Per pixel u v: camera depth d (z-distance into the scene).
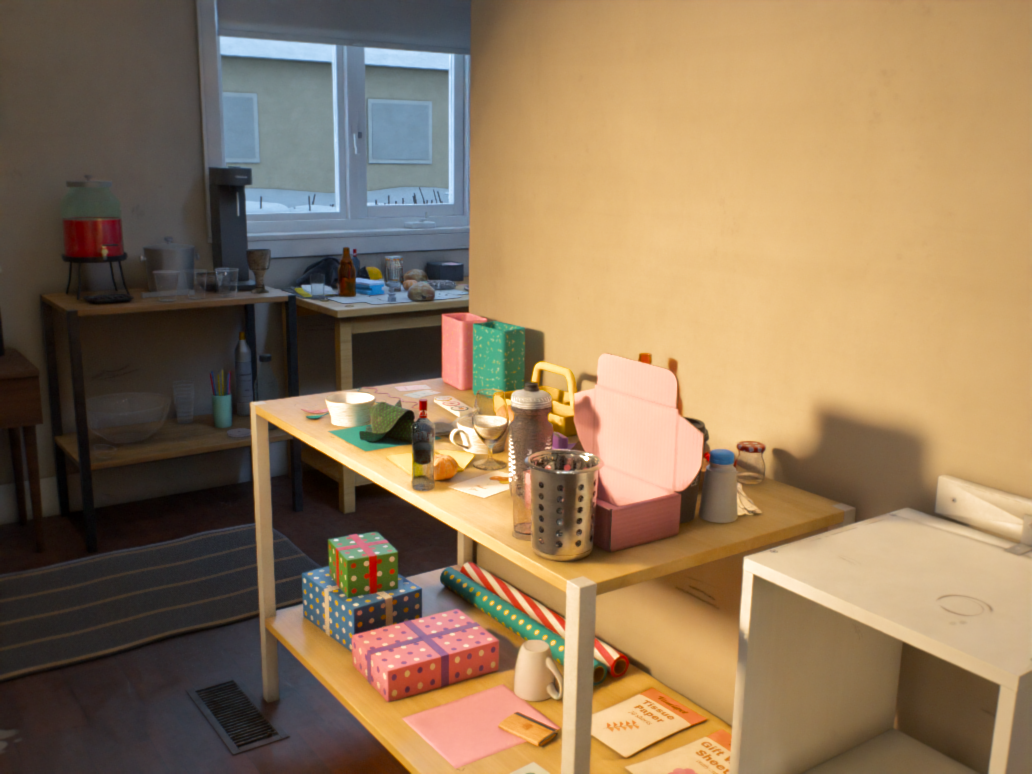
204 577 3.162
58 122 3.450
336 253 4.114
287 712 2.425
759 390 1.858
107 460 3.334
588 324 2.241
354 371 4.279
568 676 1.412
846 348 1.691
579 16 2.144
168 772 2.187
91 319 3.635
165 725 2.363
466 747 1.909
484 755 1.885
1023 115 1.406
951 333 1.533
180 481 3.927
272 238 3.956
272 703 2.463
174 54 3.622
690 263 1.963
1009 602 1.271
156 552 3.344
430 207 4.488
